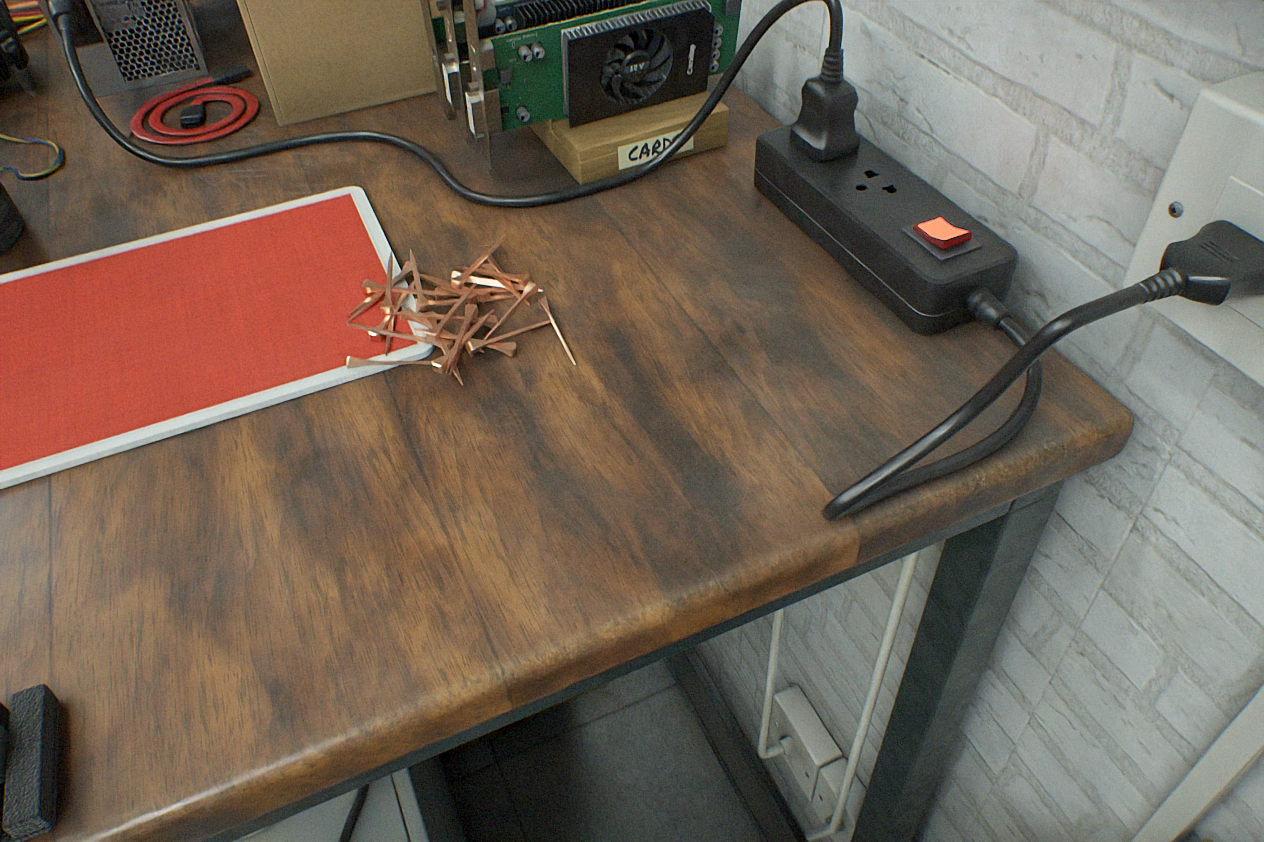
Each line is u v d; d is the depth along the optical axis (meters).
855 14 0.523
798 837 1.121
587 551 0.368
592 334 0.461
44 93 0.681
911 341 0.447
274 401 0.434
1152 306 0.363
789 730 0.941
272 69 0.602
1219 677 0.433
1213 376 0.384
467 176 0.572
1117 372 0.431
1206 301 0.308
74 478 0.408
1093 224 0.416
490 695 0.334
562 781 1.270
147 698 0.331
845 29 0.536
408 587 0.360
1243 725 0.416
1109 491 0.460
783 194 0.516
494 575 0.362
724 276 0.490
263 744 0.317
